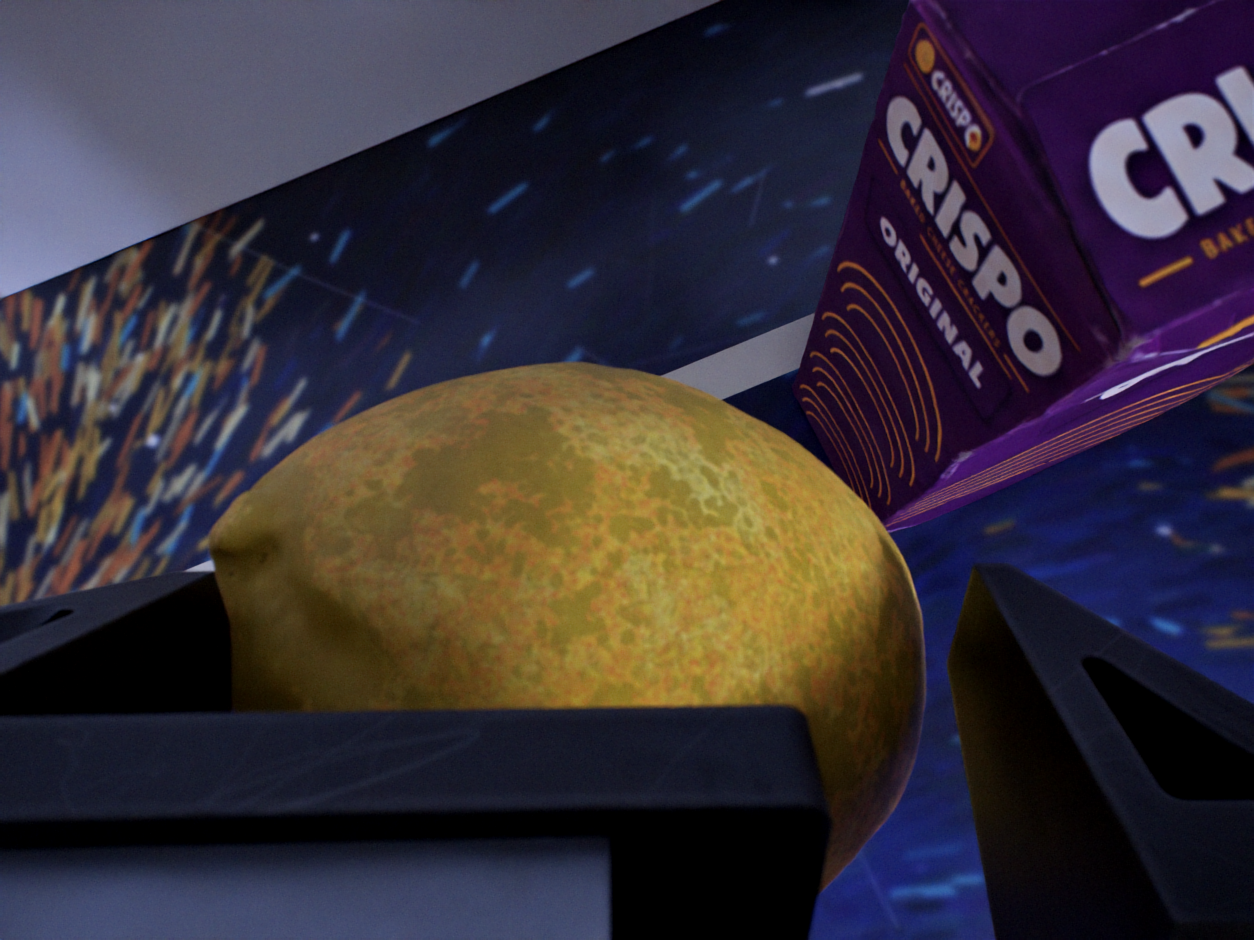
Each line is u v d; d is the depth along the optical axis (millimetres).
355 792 51
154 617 94
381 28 317
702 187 362
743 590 91
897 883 321
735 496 96
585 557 86
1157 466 334
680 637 87
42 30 269
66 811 50
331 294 367
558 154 368
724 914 56
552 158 368
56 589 358
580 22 352
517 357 358
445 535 87
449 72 350
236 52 303
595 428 94
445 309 363
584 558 86
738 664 89
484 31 337
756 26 370
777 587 94
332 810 50
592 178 366
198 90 312
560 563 85
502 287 362
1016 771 100
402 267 366
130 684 89
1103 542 332
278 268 370
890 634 106
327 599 89
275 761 53
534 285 361
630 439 95
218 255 373
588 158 367
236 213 375
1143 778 84
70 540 361
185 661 101
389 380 360
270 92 325
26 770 52
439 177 371
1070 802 89
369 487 91
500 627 84
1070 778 88
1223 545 329
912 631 114
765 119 364
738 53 369
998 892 105
